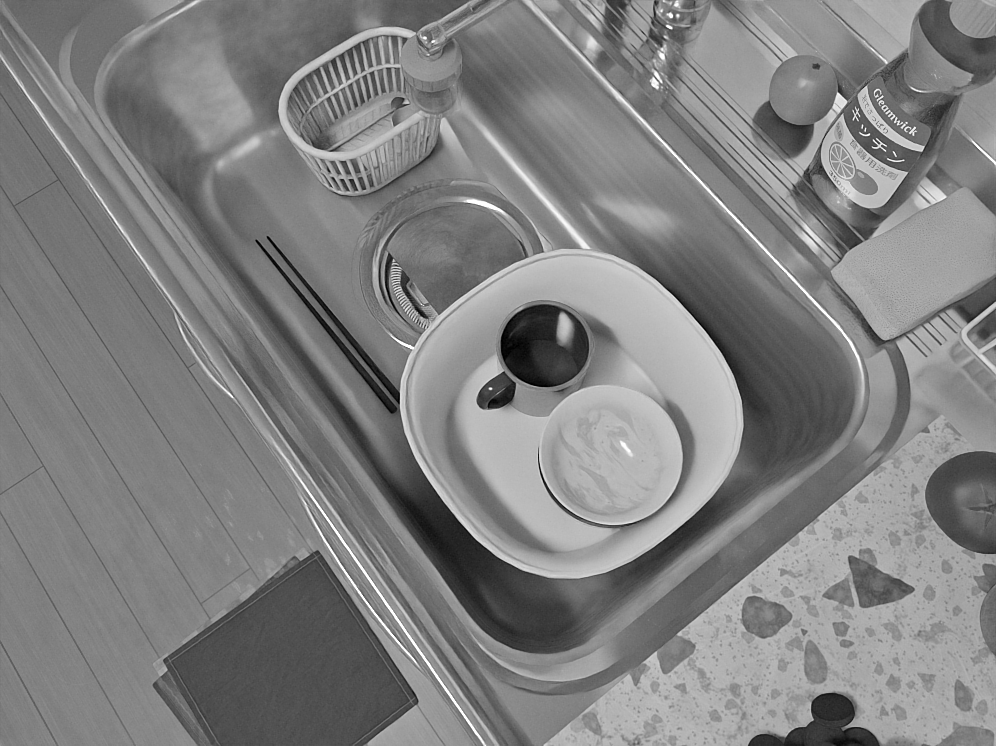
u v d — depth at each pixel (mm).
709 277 733
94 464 1417
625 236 814
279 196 879
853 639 561
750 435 791
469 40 848
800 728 539
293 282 848
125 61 725
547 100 789
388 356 825
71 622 1339
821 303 640
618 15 718
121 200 661
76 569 1364
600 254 740
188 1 729
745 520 592
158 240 652
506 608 745
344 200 879
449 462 770
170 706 1298
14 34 713
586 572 656
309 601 1342
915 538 581
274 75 846
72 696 1305
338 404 792
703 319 782
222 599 1348
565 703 551
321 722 1287
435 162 893
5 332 1491
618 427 752
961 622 564
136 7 727
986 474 539
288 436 602
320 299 838
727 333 761
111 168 673
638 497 727
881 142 572
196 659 1316
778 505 593
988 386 616
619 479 745
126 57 724
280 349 666
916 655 558
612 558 669
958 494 542
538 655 566
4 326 1494
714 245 700
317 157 789
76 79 704
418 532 678
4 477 1411
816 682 553
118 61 718
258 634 1327
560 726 546
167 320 1496
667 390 793
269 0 775
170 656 1319
